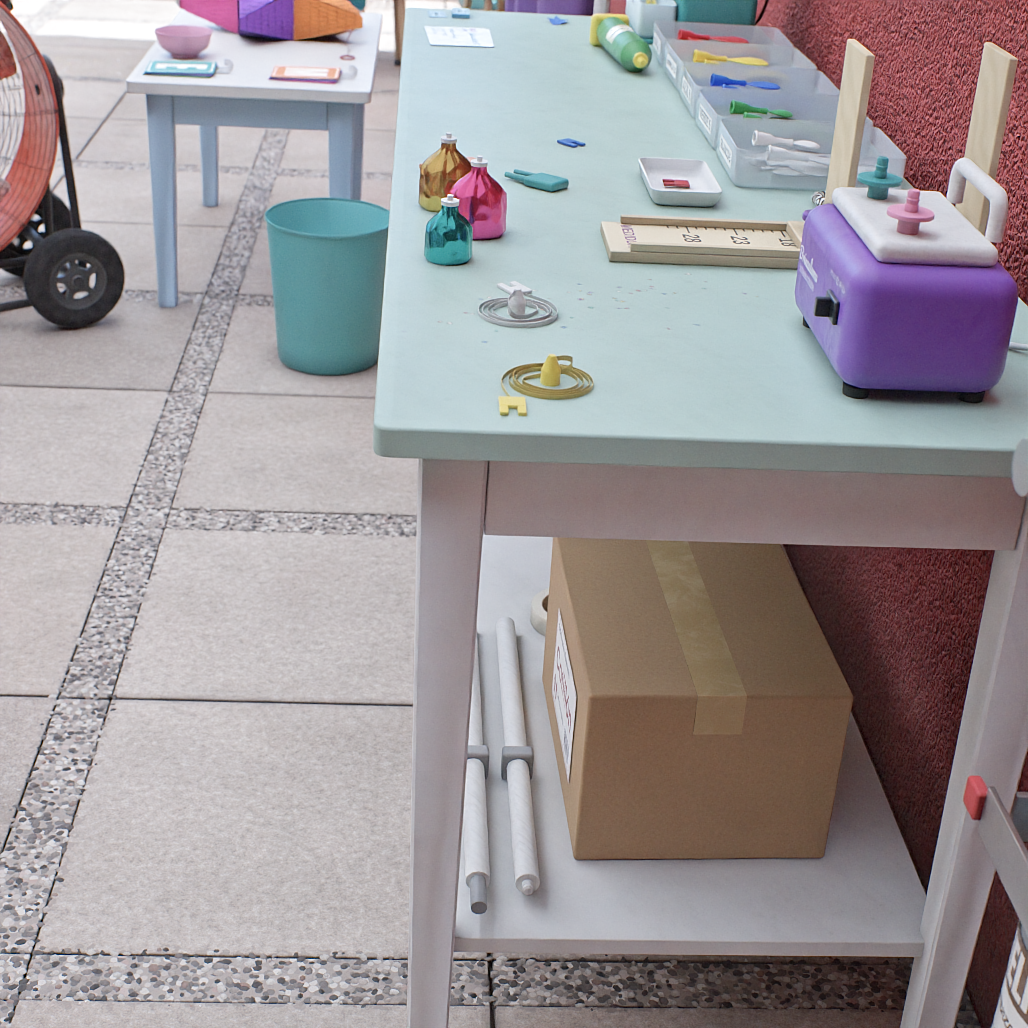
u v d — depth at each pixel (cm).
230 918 183.0
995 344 129.7
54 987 171.9
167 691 223.0
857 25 235.9
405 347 137.3
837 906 160.1
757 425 126.7
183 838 195.1
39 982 172.4
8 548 256.1
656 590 174.0
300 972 176.1
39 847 192.2
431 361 134.8
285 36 373.3
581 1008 173.5
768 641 165.9
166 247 350.7
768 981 179.0
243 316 354.6
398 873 191.7
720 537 132.5
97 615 239.9
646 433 124.1
